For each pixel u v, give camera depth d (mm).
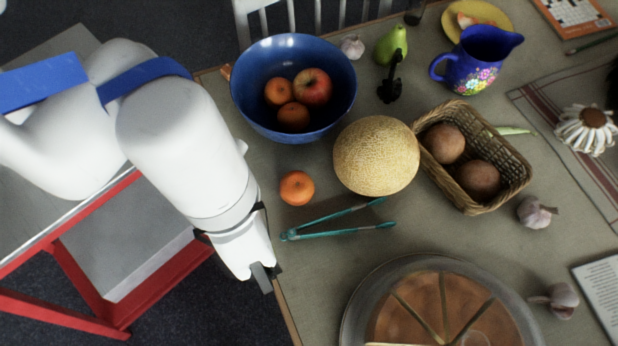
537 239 729
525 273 702
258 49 790
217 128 302
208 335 1335
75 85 305
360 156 655
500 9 977
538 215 708
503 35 781
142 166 290
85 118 304
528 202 720
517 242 725
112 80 310
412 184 769
